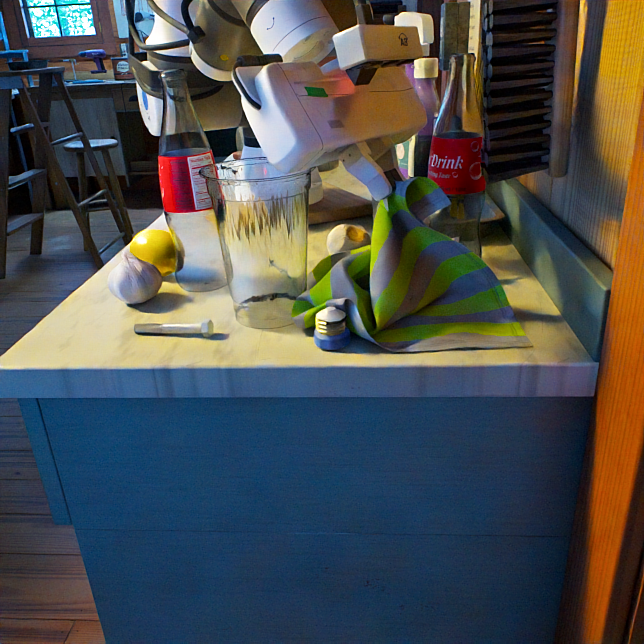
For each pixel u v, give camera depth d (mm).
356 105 501
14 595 1413
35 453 548
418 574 575
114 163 4677
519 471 518
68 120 4565
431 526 550
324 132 455
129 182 4765
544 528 542
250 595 602
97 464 546
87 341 535
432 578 576
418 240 543
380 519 551
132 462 543
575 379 467
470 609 590
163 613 621
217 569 590
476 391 477
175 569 594
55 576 1459
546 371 466
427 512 544
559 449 506
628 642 458
